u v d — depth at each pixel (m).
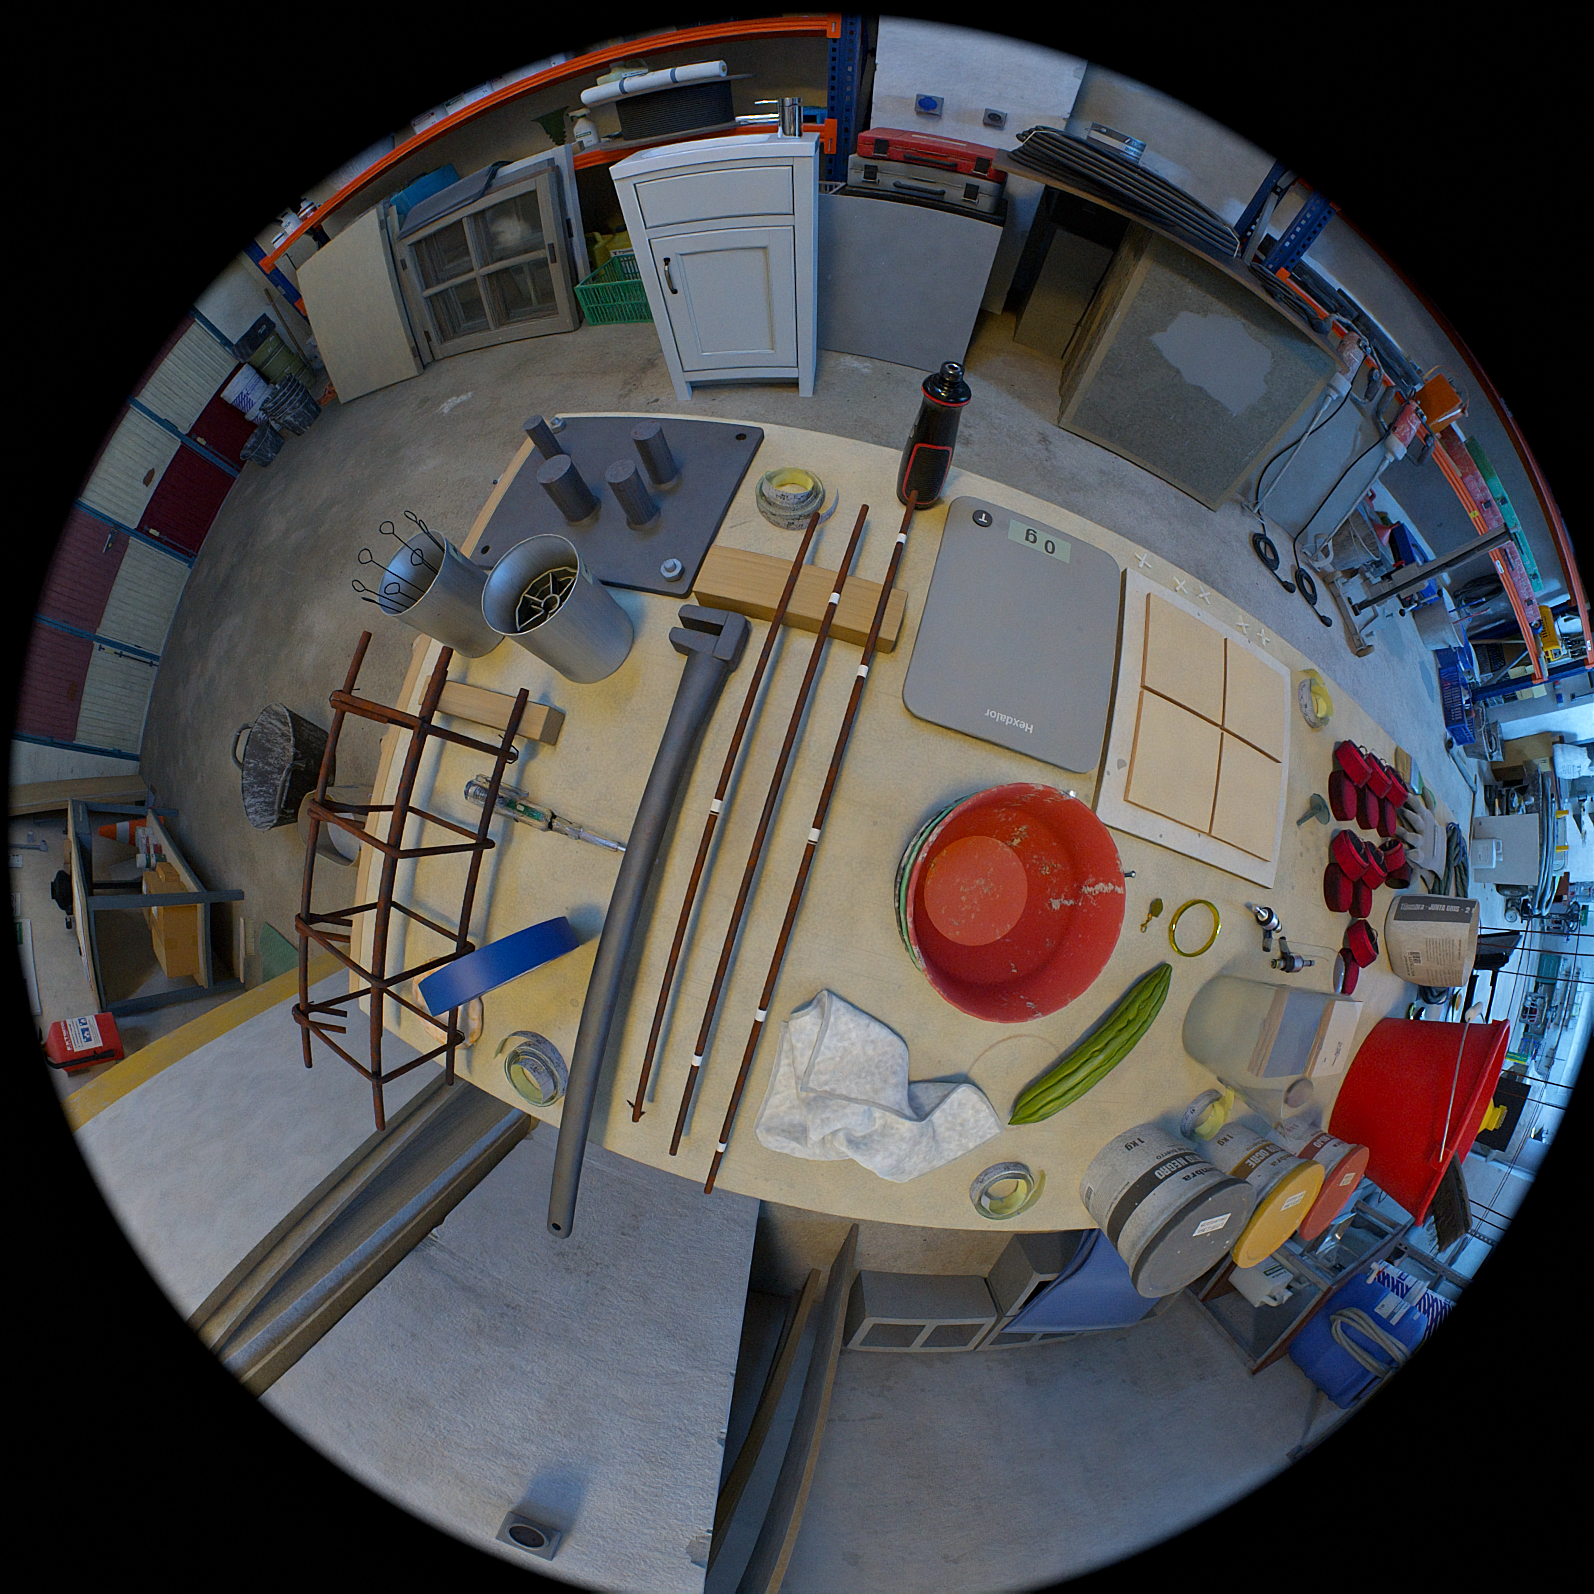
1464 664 0.911
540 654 0.301
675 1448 0.253
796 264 0.643
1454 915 0.227
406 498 1.112
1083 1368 0.667
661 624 0.372
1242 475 0.918
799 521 0.363
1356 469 0.686
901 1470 0.374
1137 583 0.365
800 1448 0.339
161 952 0.601
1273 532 1.125
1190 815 0.347
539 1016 0.356
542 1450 0.164
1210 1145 0.335
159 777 1.059
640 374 1.132
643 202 0.405
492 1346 0.321
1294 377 0.486
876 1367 0.754
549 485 0.305
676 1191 0.914
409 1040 0.353
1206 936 0.362
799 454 0.381
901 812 0.366
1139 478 1.122
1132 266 0.498
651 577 0.363
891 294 0.879
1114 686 0.365
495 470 1.113
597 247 0.937
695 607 0.350
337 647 1.085
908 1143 0.316
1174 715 0.351
